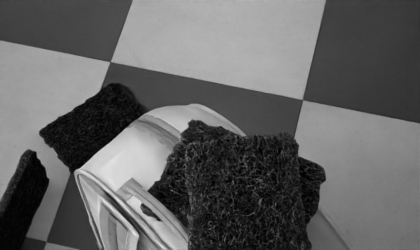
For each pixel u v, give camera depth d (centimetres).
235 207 75.9
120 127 132.5
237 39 140.8
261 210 75.8
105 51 140.6
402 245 124.0
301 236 74.0
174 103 135.8
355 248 124.0
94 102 134.4
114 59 139.9
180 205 78.6
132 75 138.4
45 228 127.0
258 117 134.2
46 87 137.9
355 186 128.4
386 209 126.5
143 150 84.3
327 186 128.5
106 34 142.1
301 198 76.2
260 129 133.2
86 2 145.1
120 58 139.9
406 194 127.5
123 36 141.8
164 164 82.5
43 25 143.3
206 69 138.4
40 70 139.4
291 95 135.7
